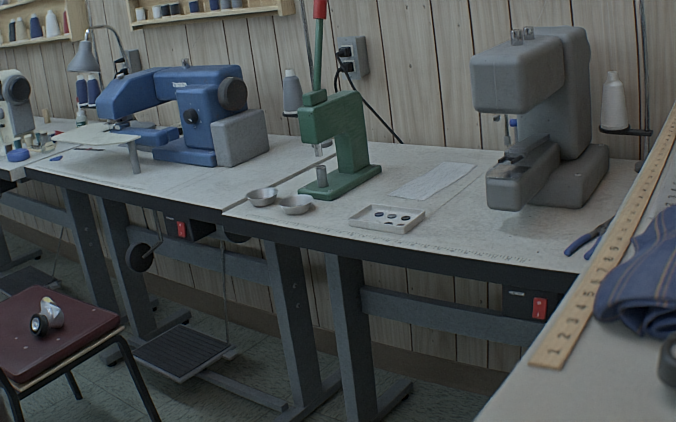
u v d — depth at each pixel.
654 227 0.581
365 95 1.746
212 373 1.951
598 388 0.434
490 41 1.473
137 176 1.720
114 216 2.169
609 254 0.630
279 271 1.650
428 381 1.862
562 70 1.104
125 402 1.940
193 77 1.764
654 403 0.392
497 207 1.042
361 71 1.688
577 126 1.147
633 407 0.397
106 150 2.057
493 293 1.645
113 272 2.906
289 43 1.864
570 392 0.440
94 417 1.859
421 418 1.694
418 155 1.555
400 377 1.913
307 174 1.540
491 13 1.451
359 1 1.676
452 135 1.608
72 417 1.859
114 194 1.664
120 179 1.714
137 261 1.735
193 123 1.723
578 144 1.157
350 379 1.581
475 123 1.557
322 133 1.345
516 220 1.106
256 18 1.918
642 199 0.743
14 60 3.022
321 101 1.355
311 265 2.053
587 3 1.292
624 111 1.202
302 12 1.674
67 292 2.804
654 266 0.490
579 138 1.157
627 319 0.488
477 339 1.715
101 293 2.359
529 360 0.489
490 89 1.000
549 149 1.133
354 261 1.544
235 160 1.680
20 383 1.354
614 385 0.431
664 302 0.451
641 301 0.468
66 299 1.722
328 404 1.834
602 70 1.311
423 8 1.563
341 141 1.433
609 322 0.518
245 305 2.328
